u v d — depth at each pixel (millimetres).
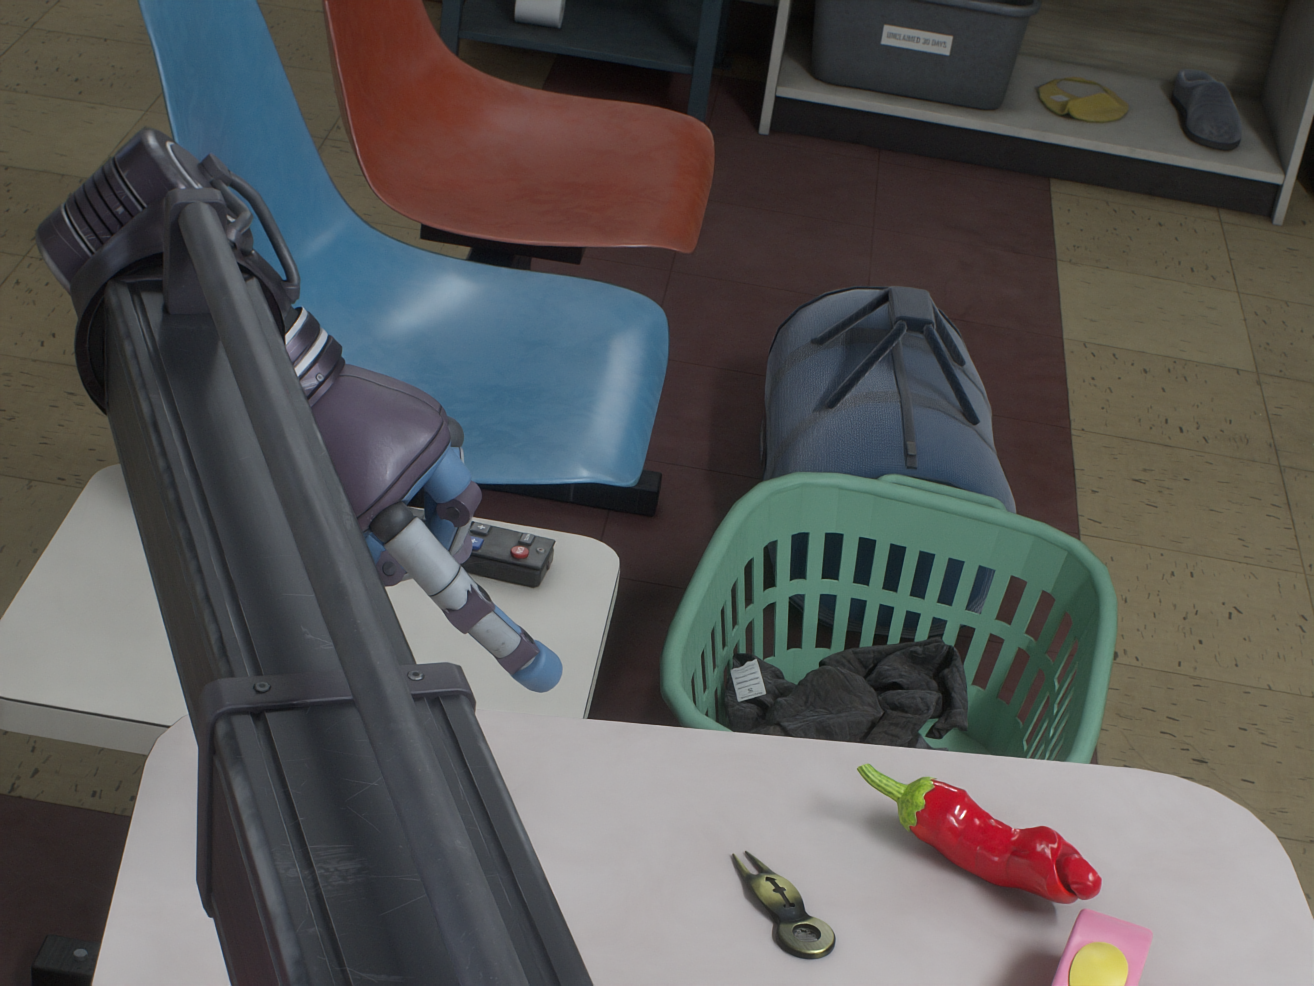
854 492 2588
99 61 4011
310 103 3966
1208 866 1263
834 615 2649
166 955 1101
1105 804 1297
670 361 3338
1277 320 3750
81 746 2443
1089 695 2295
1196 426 3393
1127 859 1259
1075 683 2413
